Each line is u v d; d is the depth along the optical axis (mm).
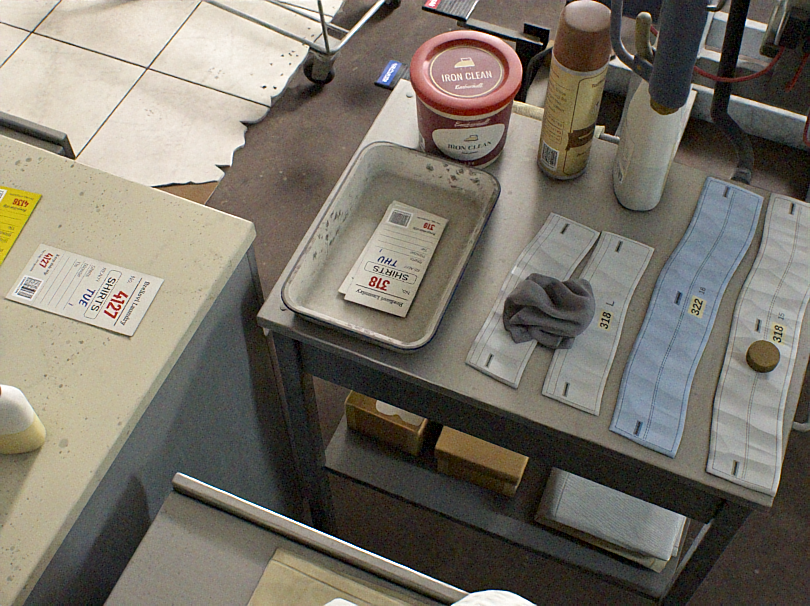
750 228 1266
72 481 976
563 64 1163
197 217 1150
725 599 1741
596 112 1233
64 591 1013
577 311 1153
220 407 1246
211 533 1015
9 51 2487
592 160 1331
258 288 1239
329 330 1191
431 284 1222
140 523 1135
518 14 2545
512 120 1370
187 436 1179
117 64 2458
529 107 1436
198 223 1146
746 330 1185
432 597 979
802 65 1764
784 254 1244
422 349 1177
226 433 1295
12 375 1040
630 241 1256
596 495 1477
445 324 1195
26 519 955
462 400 1157
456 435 1502
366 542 1802
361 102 2383
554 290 1185
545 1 2571
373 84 2415
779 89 1874
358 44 2491
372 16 2546
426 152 1321
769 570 1768
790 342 1176
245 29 2521
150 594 982
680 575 1314
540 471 1561
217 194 2244
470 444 1493
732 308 1204
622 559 1484
